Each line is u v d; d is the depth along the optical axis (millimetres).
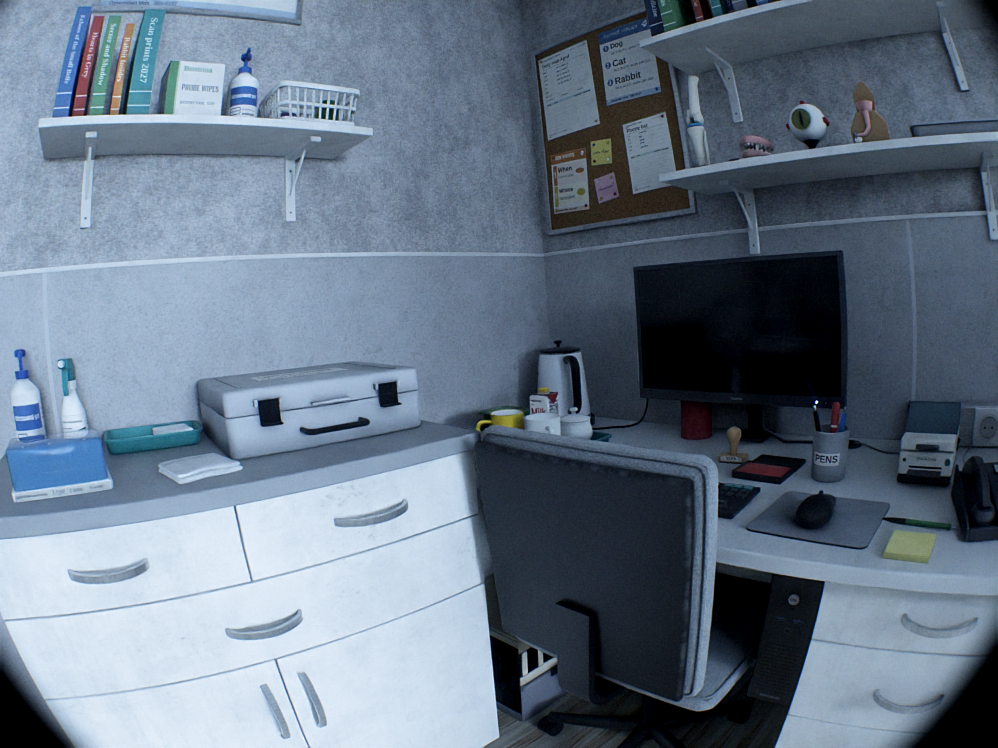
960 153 690
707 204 1330
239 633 646
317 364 1262
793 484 866
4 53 674
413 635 876
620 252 1548
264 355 1173
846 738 506
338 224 1305
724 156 1273
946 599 435
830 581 553
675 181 1149
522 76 1732
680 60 1208
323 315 1274
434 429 998
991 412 738
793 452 1047
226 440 810
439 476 926
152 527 601
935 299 888
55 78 790
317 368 1105
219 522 669
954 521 536
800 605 681
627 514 684
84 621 501
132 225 964
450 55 1531
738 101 1209
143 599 574
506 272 1662
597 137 1556
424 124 1472
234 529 684
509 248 1678
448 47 1526
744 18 941
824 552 592
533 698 1190
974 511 477
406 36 1425
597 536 730
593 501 726
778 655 700
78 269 877
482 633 982
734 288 1125
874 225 991
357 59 1324
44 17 730
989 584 364
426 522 905
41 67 758
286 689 708
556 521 786
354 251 1335
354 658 794
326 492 786
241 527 691
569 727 1130
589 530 739
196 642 617
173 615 601
